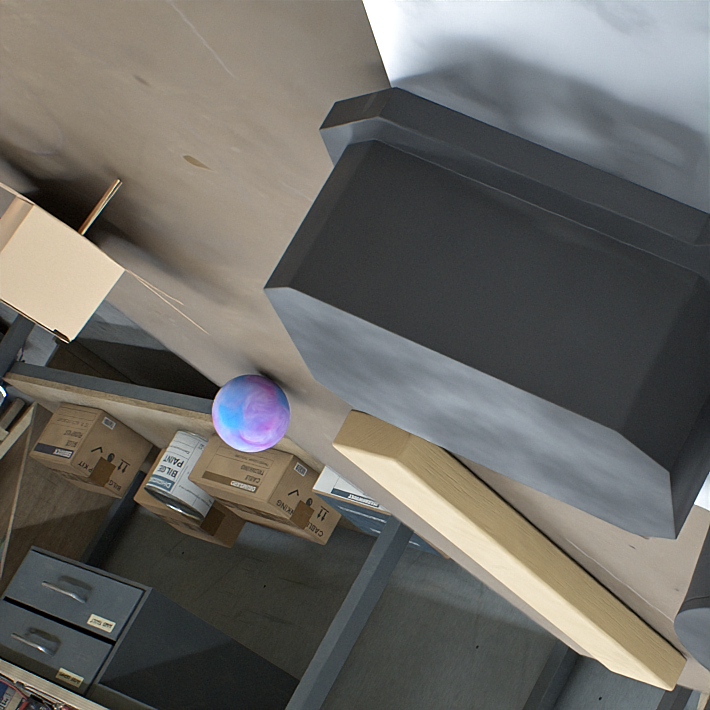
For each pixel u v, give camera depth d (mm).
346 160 467
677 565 808
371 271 449
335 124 466
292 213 625
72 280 688
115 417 4516
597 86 399
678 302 439
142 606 3749
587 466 468
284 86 527
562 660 3678
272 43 503
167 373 4841
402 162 458
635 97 395
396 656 4089
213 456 4063
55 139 676
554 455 473
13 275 685
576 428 442
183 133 604
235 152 597
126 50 560
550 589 879
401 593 4191
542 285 443
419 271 447
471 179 454
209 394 4829
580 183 436
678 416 439
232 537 4506
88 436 4480
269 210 633
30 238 679
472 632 3975
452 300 444
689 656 968
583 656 3731
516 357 438
